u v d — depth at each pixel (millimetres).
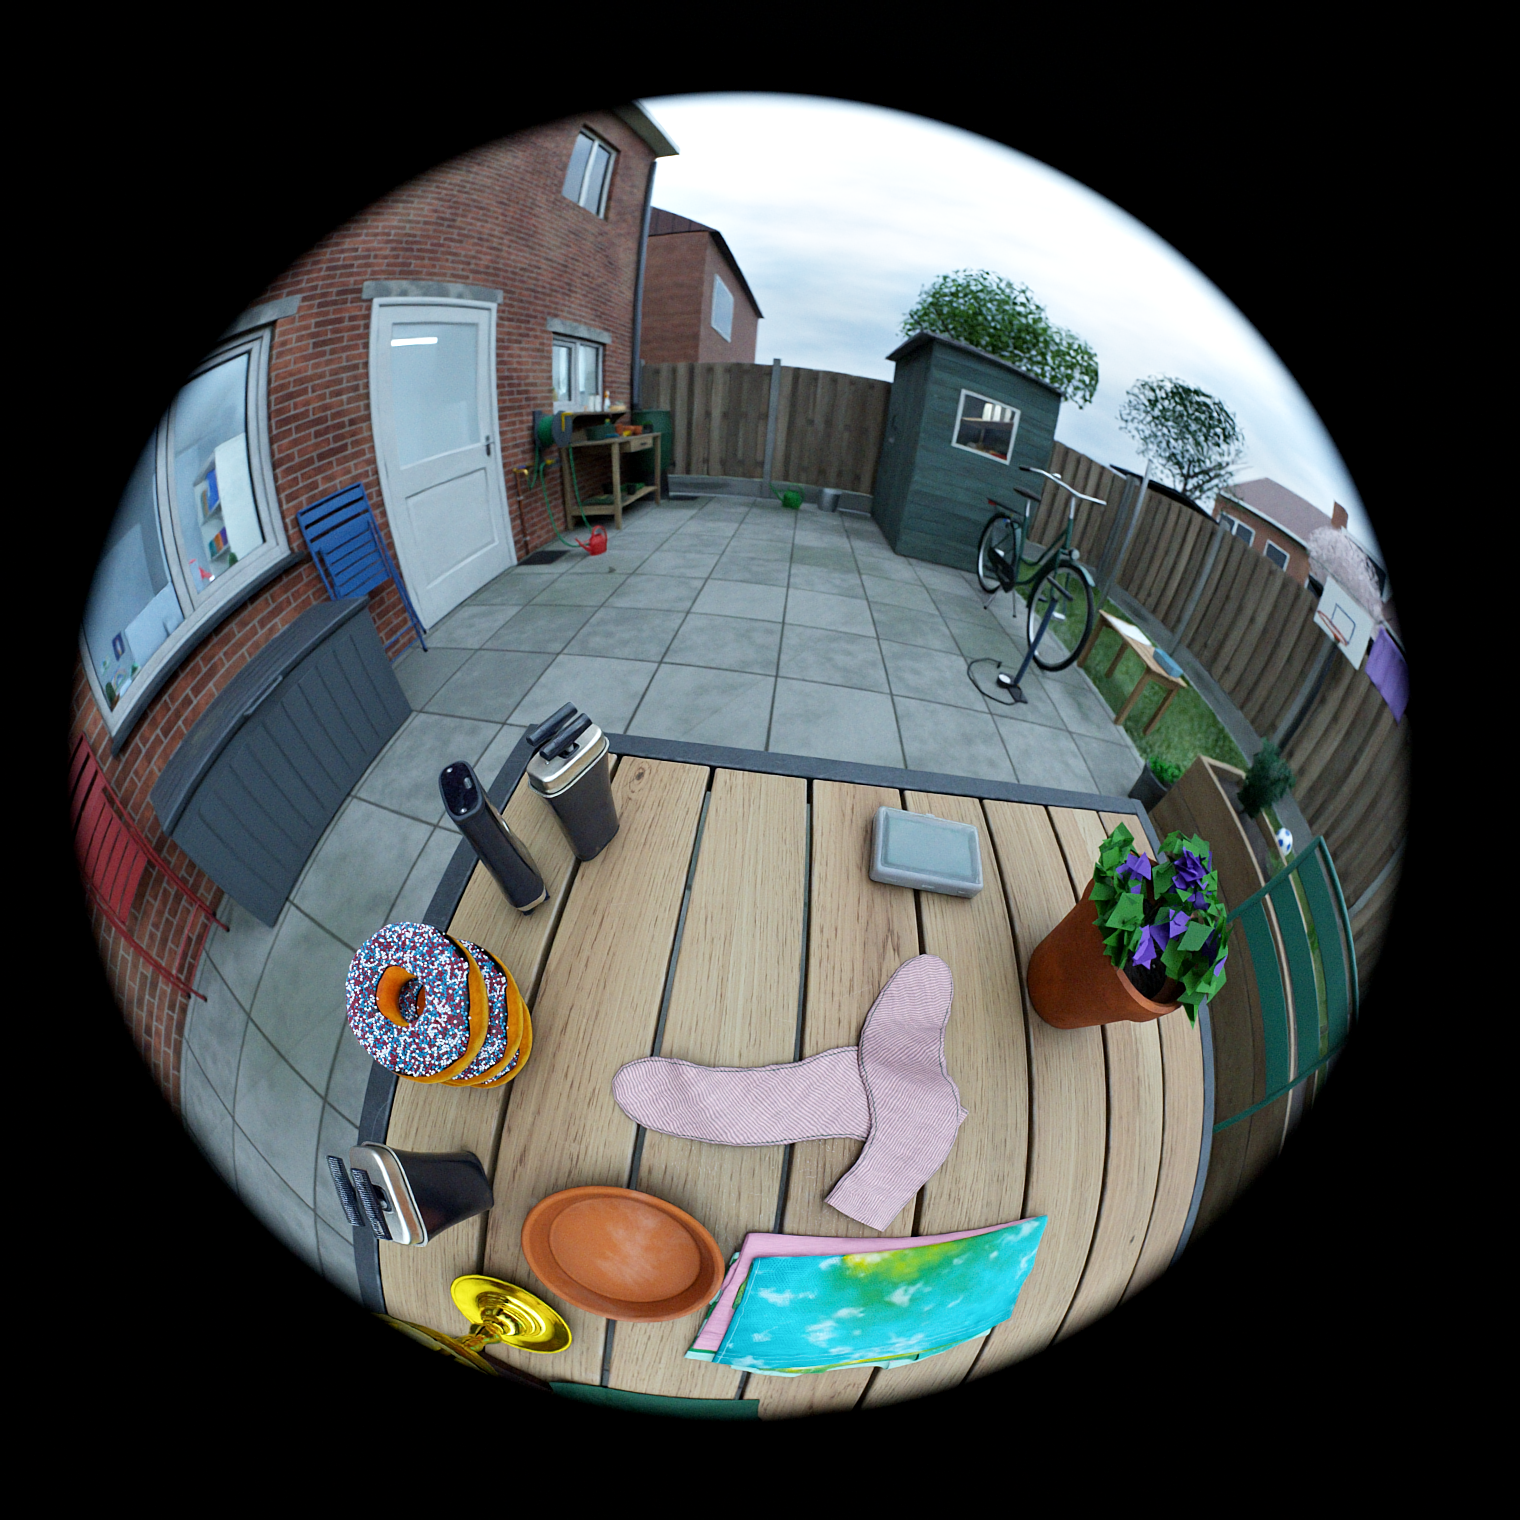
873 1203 142
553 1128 174
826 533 3536
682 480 4484
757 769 404
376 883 944
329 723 1014
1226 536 1669
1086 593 1604
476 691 1610
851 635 2091
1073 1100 173
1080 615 3037
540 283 1369
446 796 197
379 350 727
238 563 640
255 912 632
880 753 1481
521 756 394
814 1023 243
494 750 1374
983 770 1456
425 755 1330
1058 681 2035
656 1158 170
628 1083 202
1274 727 1432
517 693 1609
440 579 2000
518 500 2509
